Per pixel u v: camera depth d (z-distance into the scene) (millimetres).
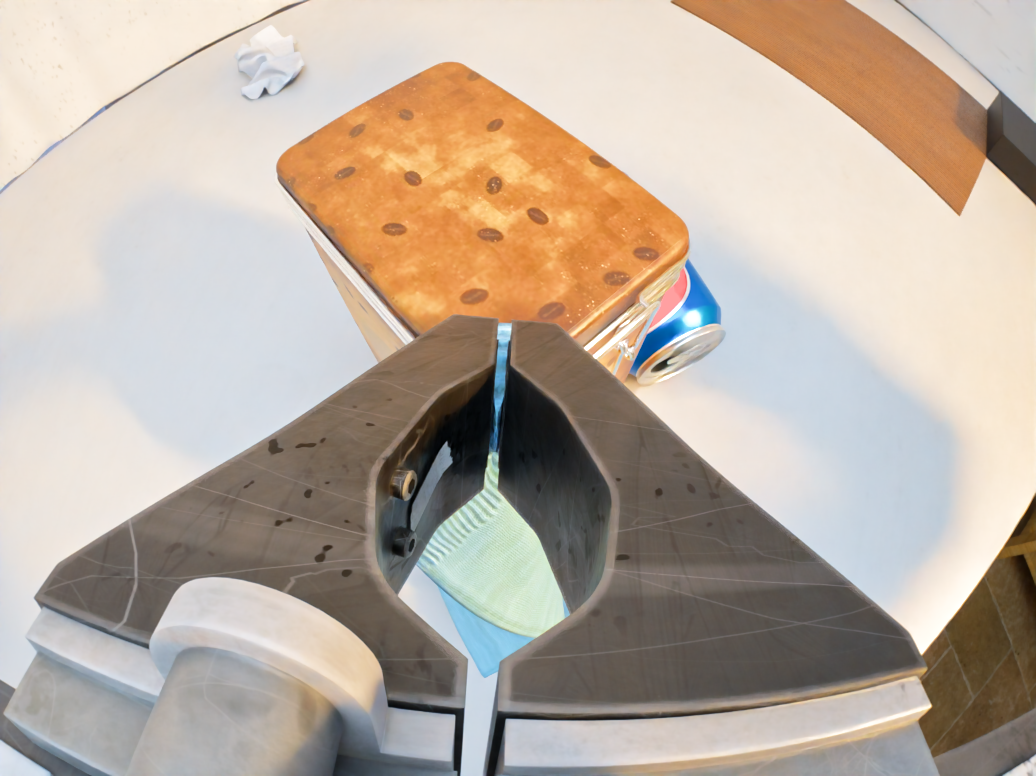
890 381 308
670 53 431
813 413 301
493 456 116
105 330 329
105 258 355
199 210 367
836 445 293
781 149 384
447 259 134
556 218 138
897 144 395
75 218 377
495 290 130
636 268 132
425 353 86
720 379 310
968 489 278
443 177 144
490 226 137
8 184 1563
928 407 301
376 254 135
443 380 79
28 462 291
